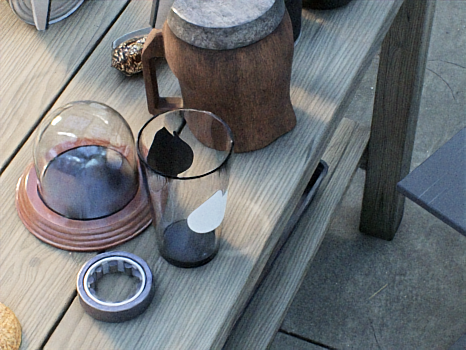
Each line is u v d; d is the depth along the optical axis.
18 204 1.273
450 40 2.695
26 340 1.173
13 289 1.212
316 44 1.444
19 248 1.246
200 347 1.167
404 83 2.032
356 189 2.413
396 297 2.242
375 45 1.465
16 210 1.278
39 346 1.170
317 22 1.470
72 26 1.466
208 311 1.194
